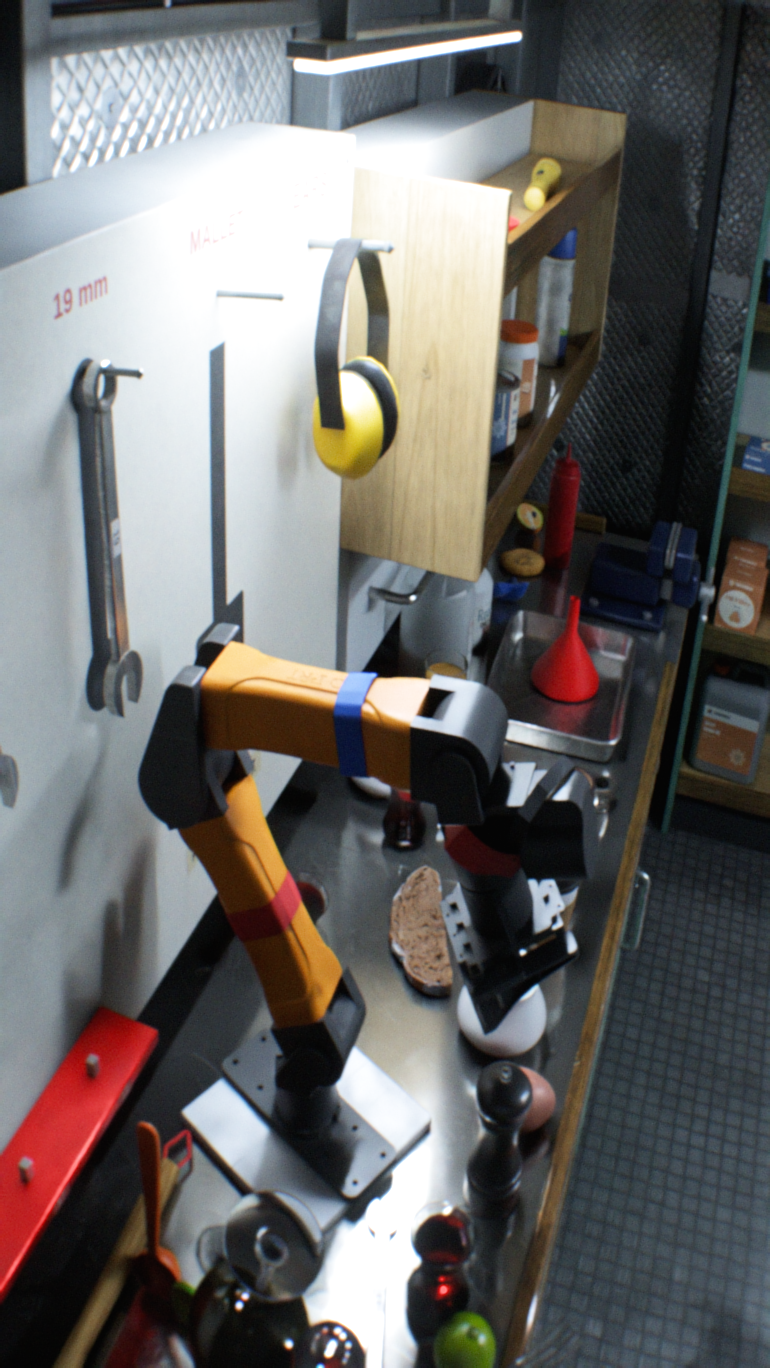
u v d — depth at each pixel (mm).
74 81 950
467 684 863
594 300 2089
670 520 3017
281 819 1434
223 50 1209
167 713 850
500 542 2157
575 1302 1854
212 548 1000
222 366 957
